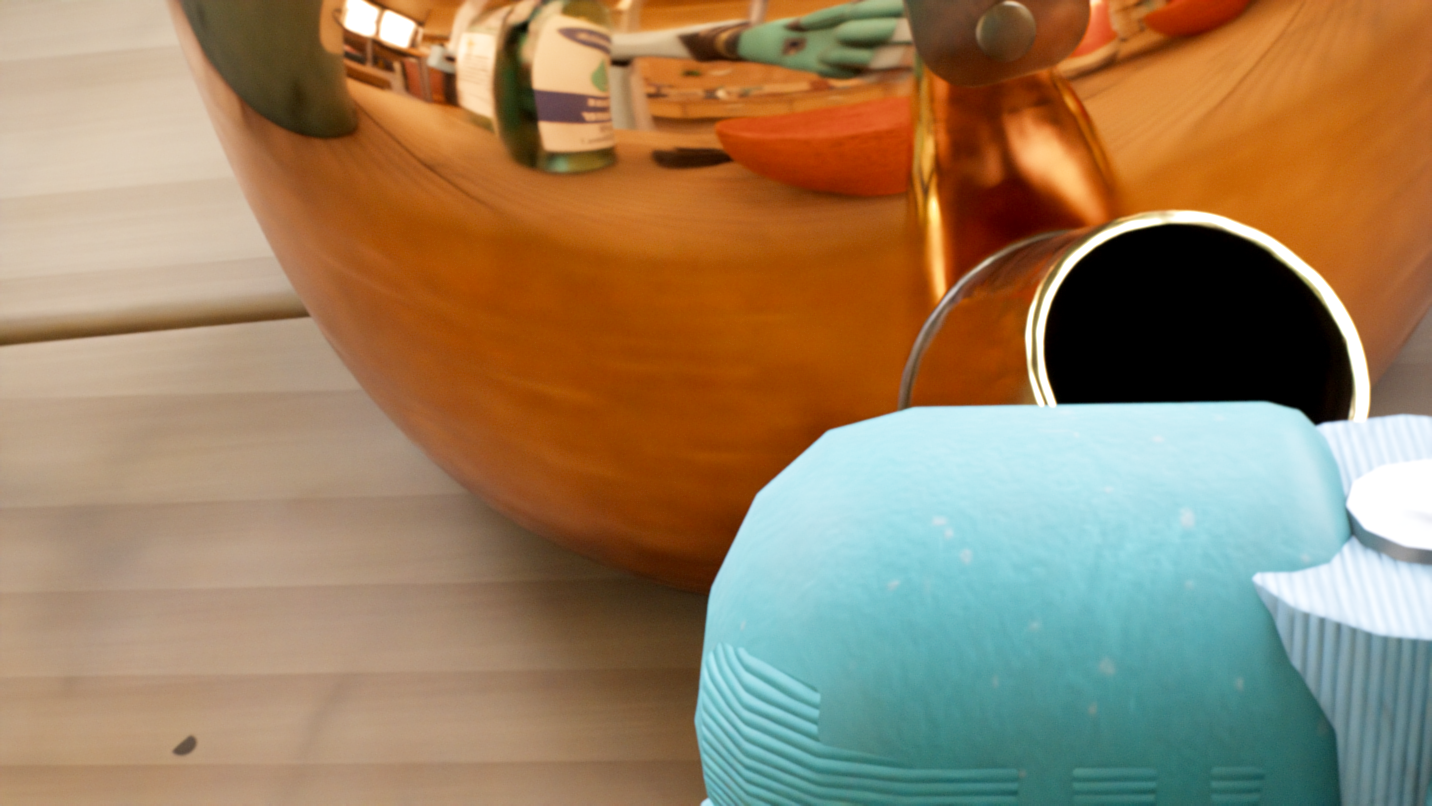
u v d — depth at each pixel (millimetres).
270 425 294
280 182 233
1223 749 81
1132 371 220
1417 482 84
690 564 244
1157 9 197
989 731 81
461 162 211
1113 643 81
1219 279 189
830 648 83
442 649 266
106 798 262
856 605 83
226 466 291
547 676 261
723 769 86
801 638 83
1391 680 78
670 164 203
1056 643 81
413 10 207
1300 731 80
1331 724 80
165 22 352
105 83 345
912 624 82
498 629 267
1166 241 186
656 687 258
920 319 211
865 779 82
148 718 268
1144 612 81
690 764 250
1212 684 81
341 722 263
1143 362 219
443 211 216
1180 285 205
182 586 280
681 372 219
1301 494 83
